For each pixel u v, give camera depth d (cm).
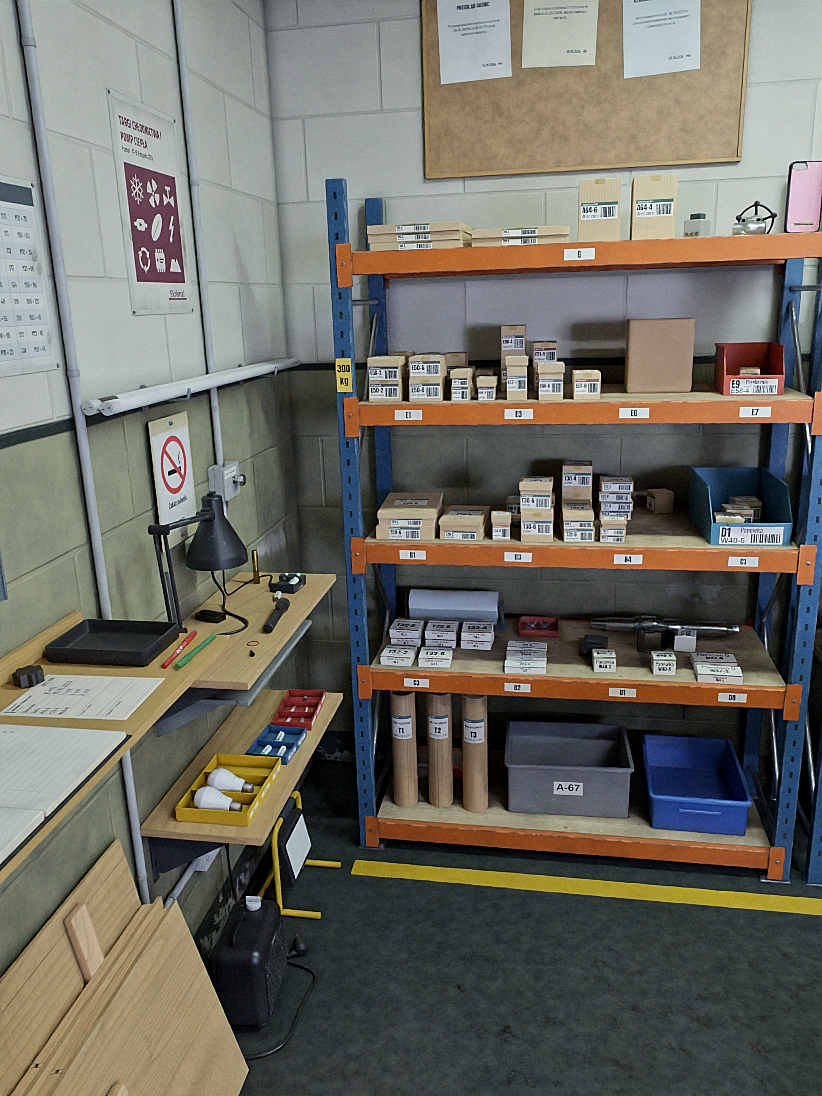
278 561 282.8
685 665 254.9
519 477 286.0
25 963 147.1
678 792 282.1
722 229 254.9
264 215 263.7
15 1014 143.0
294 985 220.8
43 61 151.1
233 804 193.0
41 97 146.8
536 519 241.4
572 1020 207.4
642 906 245.2
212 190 224.5
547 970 223.1
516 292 269.9
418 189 266.5
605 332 268.6
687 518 263.1
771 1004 210.2
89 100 165.9
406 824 270.6
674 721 300.3
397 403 236.5
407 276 269.9
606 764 295.3
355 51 258.8
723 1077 191.1
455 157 260.9
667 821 262.3
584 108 251.2
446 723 270.8
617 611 292.9
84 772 111.8
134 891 180.8
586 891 252.1
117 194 176.9
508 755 274.1
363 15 255.7
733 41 240.1
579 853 262.6
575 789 269.0
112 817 179.5
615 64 246.7
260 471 264.3
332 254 225.8
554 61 249.0
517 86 252.6
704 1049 198.4
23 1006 145.1
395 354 260.0
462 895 252.1
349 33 257.7
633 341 237.3
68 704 133.8
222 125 230.2
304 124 267.1
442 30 251.9
